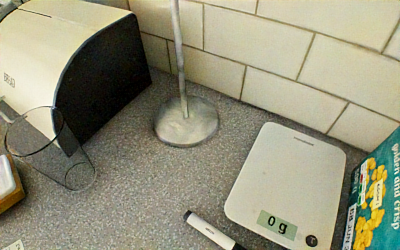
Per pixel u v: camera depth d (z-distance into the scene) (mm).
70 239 309
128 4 472
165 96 513
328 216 317
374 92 323
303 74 373
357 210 302
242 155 409
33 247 296
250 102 489
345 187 365
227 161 401
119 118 469
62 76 326
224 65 454
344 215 333
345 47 303
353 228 290
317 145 402
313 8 290
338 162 378
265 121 464
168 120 448
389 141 289
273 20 336
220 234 306
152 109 486
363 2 250
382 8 241
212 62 465
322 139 433
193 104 478
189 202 352
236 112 480
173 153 412
